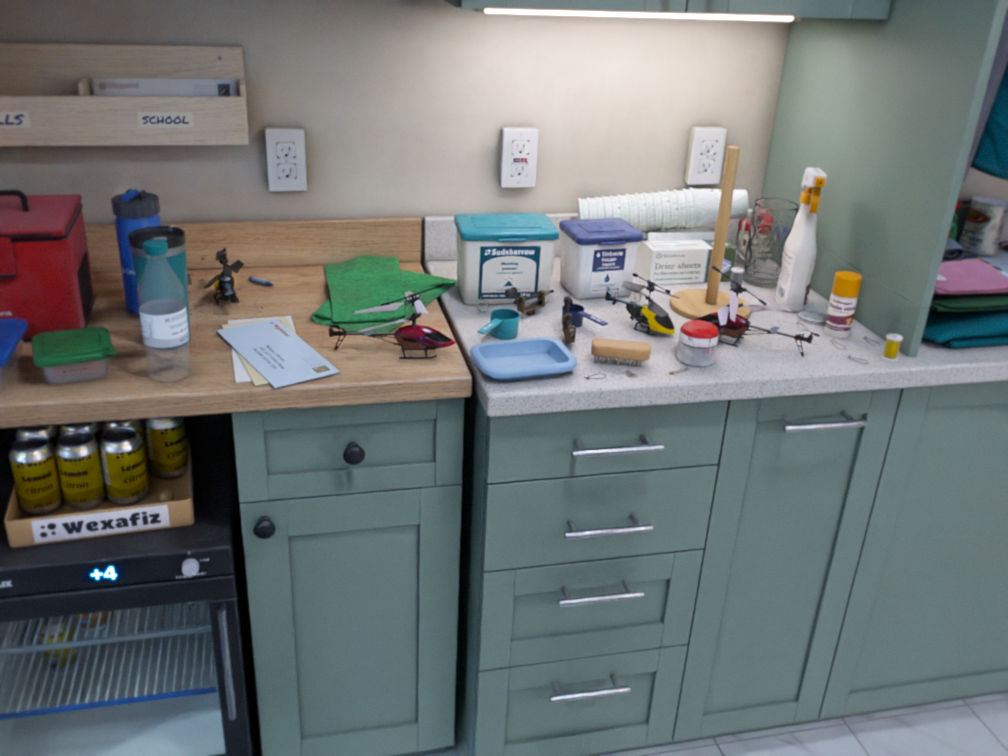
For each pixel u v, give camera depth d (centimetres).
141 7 164.6
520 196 195.0
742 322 161.8
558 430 150.6
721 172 202.8
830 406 160.9
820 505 171.3
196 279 179.8
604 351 152.3
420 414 151.6
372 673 173.6
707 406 155.1
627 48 186.7
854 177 173.7
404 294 174.3
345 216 188.6
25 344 150.9
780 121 197.6
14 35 162.1
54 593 149.1
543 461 152.6
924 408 165.8
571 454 148.9
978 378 162.3
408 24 175.6
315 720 175.5
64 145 164.0
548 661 171.8
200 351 151.5
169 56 168.0
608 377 149.7
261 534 150.8
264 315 165.7
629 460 156.3
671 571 169.1
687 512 163.9
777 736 204.5
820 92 182.7
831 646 187.1
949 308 164.6
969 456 174.3
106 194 176.7
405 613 169.3
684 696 183.9
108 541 152.0
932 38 151.3
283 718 172.5
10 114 160.0
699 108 195.4
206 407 140.1
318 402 143.8
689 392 150.1
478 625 167.0
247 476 149.4
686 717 186.6
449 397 148.6
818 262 186.9
